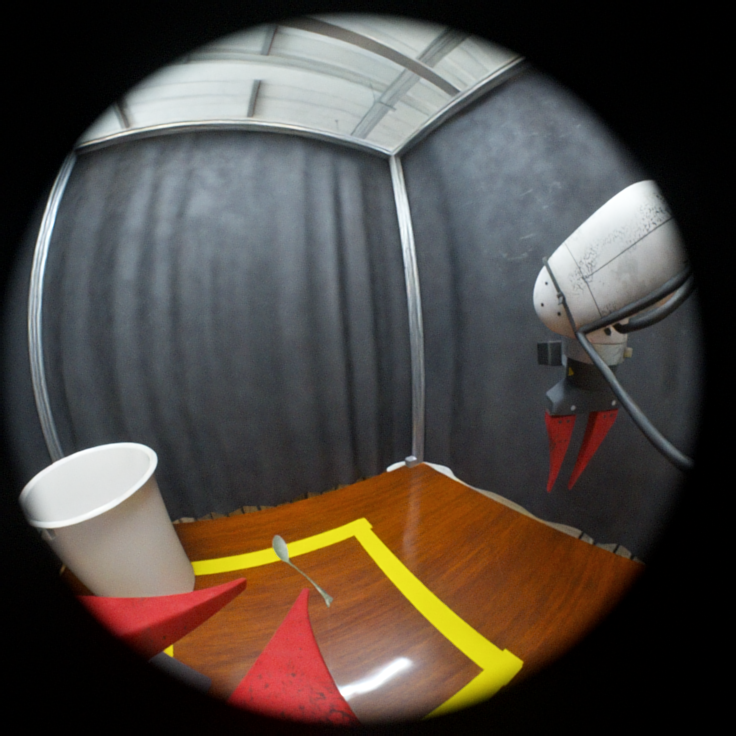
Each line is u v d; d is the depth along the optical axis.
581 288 0.104
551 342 0.219
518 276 0.387
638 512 0.147
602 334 0.124
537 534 0.307
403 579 0.297
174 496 0.424
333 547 0.393
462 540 0.364
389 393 0.686
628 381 0.206
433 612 0.217
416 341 0.651
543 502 0.345
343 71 0.927
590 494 0.257
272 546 0.389
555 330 0.149
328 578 0.312
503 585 0.227
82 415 0.293
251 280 0.472
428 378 0.673
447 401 0.639
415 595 0.258
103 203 0.259
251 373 0.489
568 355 0.166
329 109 1.450
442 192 0.500
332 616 0.230
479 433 0.518
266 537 0.415
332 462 0.615
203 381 0.454
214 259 0.437
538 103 0.160
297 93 1.173
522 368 0.415
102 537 0.121
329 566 0.342
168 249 0.383
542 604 0.155
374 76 0.999
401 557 0.352
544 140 0.204
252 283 0.474
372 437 0.653
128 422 0.356
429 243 0.593
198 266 0.421
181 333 0.417
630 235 0.051
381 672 0.125
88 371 0.311
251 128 0.376
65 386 0.263
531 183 0.282
